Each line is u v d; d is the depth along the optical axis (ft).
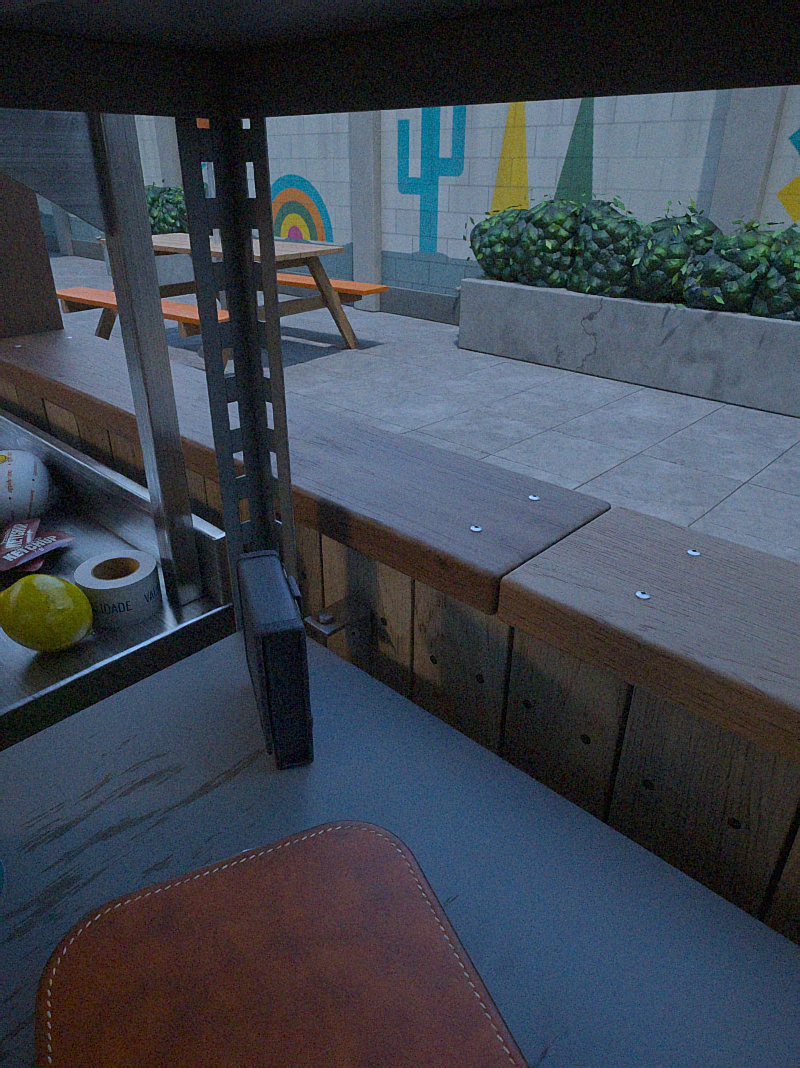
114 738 1.543
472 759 1.493
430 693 1.906
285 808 1.377
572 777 1.642
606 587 1.471
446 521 1.740
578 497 1.870
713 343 13.454
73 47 1.188
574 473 10.541
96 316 21.226
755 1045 1.009
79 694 1.845
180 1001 0.950
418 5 0.937
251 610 1.364
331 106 1.222
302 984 0.971
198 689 1.688
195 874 1.123
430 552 1.632
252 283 1.555
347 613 1.942
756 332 12.875
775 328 12.639
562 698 1.581
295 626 1.309
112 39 1.205
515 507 1.813
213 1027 0.922
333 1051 0.898
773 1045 1.009
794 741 1.168
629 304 14.327
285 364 16.228
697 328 13.566
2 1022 1.032
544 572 1.524
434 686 1.884
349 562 1.969
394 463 2.077
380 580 1.899
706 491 9.986
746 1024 1.034
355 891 1.096
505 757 1.783
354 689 1.690
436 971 0.989
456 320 20.143
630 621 1.361
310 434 2.297
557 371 15.757
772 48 0.772
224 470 1.704
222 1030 0.919
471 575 1.563
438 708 1.904
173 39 1.202
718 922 1.173
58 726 1.575
